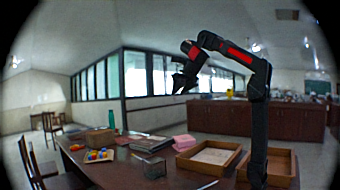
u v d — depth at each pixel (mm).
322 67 6556
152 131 4733
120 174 718
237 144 902
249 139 3444
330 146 1968
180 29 3567
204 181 630
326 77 7637
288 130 2845
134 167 799
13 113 4478
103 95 5000
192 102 4432
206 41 507
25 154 1115
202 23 3377
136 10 2425
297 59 6429
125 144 1168
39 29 2264
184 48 583
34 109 5513
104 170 752
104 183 623
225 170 666
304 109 2541
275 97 4826
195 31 3789
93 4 1960
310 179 1326
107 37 3279
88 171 726
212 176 665
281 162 656
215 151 940
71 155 933
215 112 4018
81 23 2512
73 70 5984
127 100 4006
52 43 3166
